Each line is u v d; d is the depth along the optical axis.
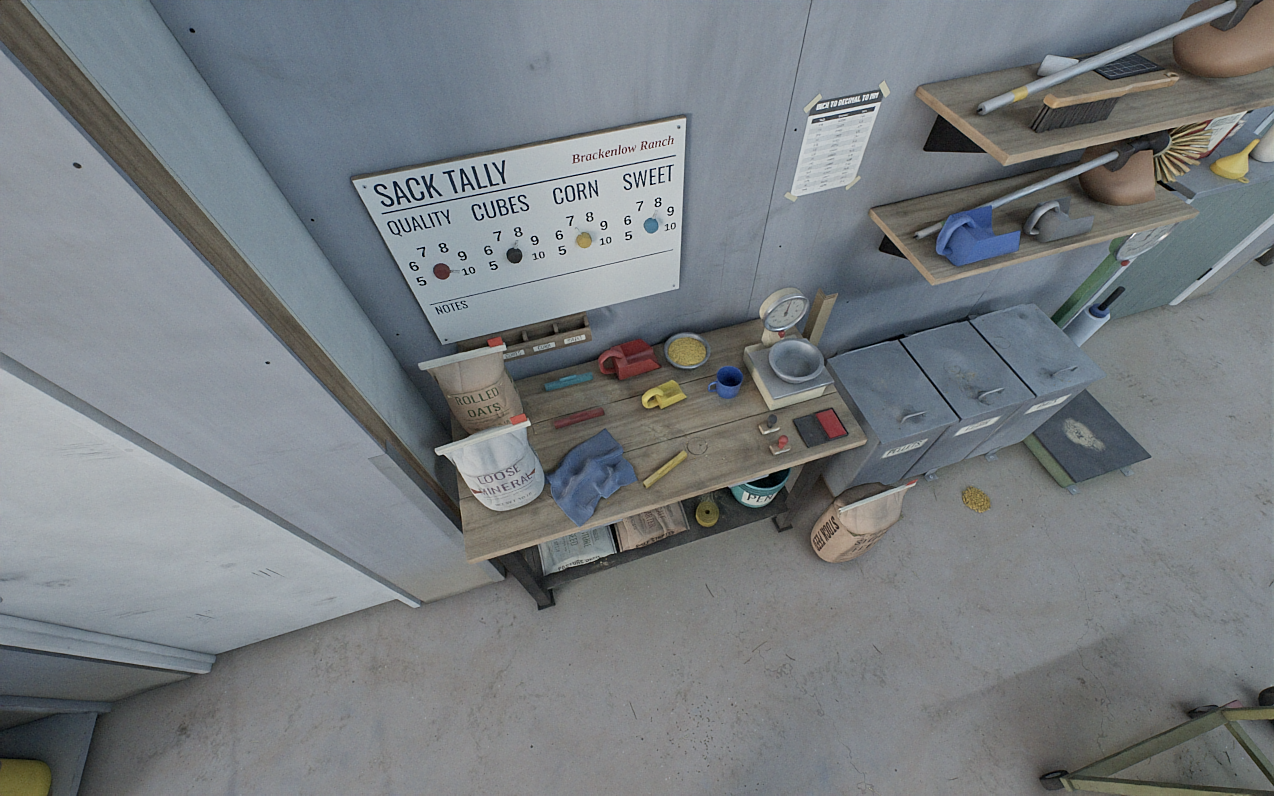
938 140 1.487
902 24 1.224
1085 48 1.437
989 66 1.390
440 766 1.929
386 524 1.588
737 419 1.707
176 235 0.738
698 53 1.137
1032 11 1.299
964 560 2.312
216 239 0.829
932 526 2.403
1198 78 1.355
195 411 1.006
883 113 1.408
